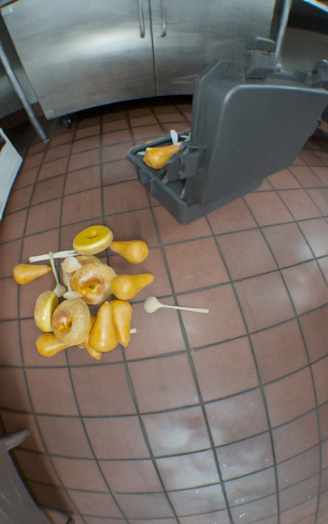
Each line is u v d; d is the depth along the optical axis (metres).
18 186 0.729
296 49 0.728
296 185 0.654
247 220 0.585
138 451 0.318
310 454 0.253
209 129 0.234
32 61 0.422
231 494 0.223
